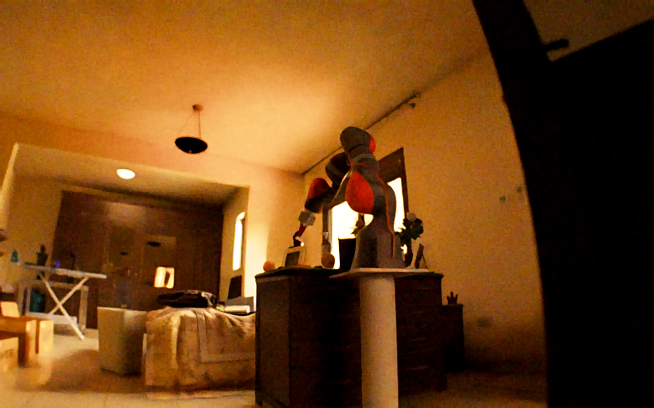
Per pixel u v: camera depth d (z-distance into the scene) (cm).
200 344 202.9
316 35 272.3
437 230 309.1
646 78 43.5
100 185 587.1
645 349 38.1
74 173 523.8
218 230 677.4
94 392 150.9
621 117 47.0
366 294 140.3
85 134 387.7
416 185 342.2
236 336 219.0
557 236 53.7
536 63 61.3
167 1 220.7
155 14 231.2
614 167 47.6
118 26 235.7
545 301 53.0
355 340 168.5
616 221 46.3
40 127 352.0
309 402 145.2
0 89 275.3
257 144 464.0
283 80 331.6
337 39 277.6
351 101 371.2
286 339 151.8
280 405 147.6
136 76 302.9
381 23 259.0
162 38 258.5
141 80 310.1
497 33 69.6
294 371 146.3
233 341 215.6
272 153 492.8
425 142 339.4
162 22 240.8
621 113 47.1
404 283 197.5
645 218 42.4
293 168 547.2
